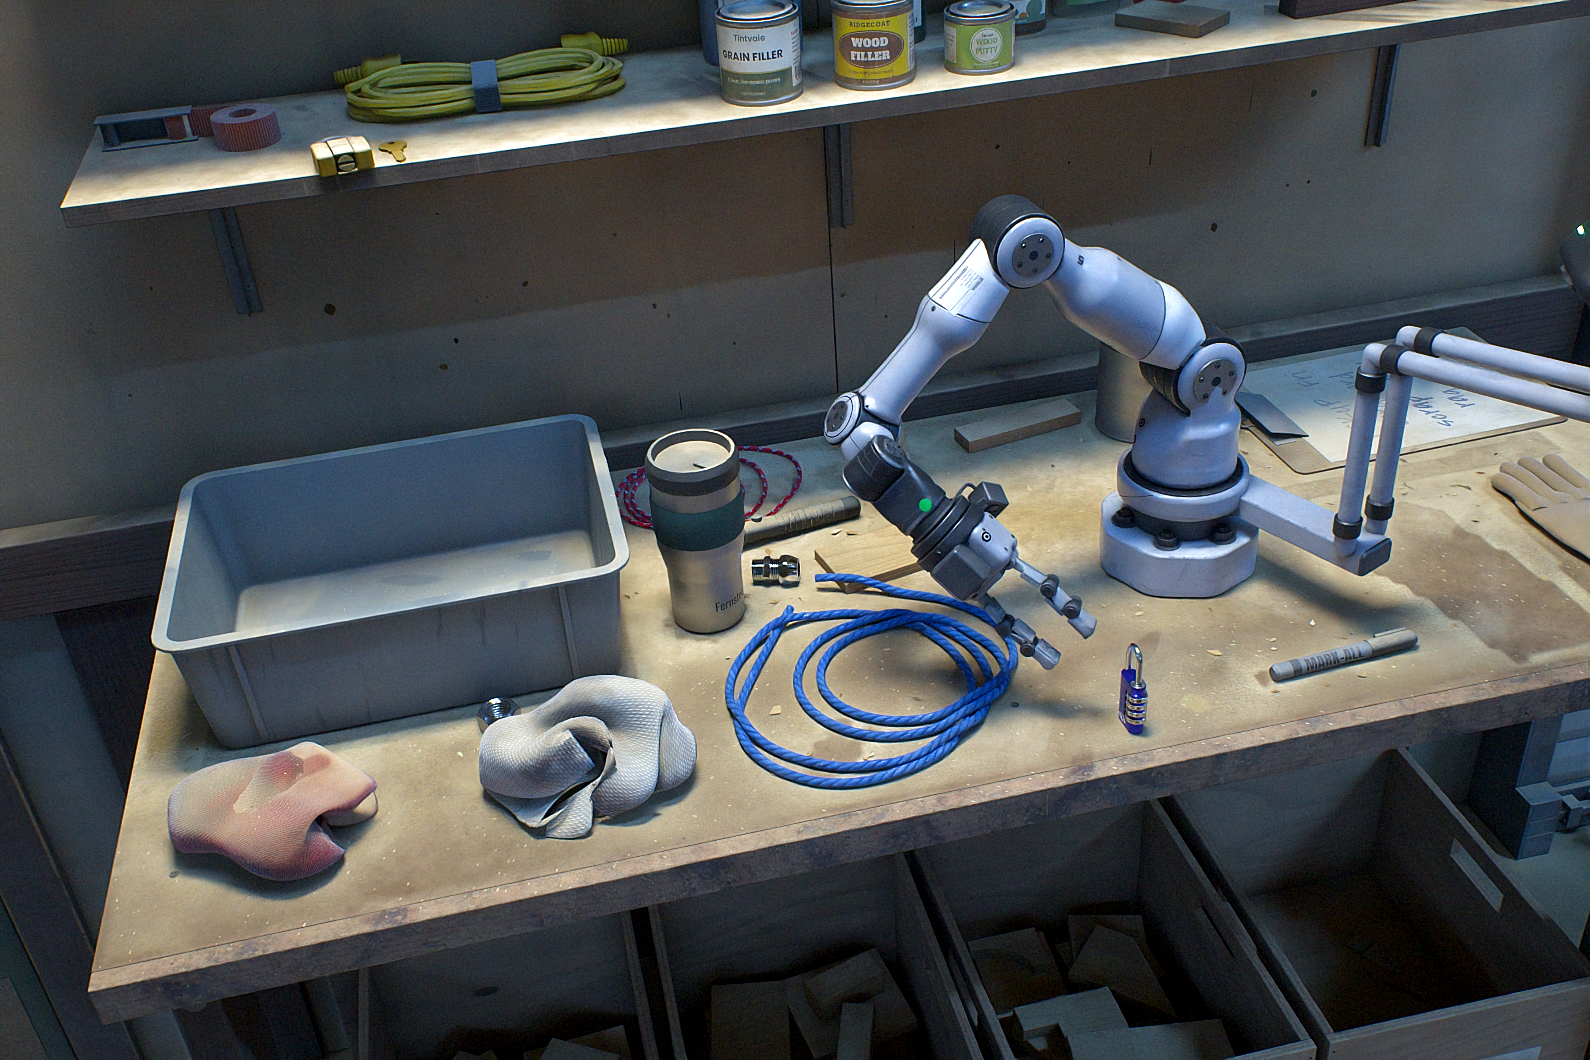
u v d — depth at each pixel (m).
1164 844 1.945
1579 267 1.003
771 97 1.355
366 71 1.440
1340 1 1.467
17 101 1.429
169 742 1.373
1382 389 1.254
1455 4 1.469
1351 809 2.084
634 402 1.727
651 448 1.390
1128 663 1.284
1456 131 1.780
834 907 1.964
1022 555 1.530
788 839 1.221
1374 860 2.134
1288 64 1.689
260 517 1.531
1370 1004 1.975
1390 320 1.851
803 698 1.354
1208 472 1.407
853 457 1.289
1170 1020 1.862
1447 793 2.385
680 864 1.207
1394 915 2.093
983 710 1.323
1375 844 2.123
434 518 1.571
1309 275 1.837
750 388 1.750
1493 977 1.894
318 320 1.598
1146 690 1.345
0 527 1.640
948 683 1.371
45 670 1.740
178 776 1.334
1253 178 1.753
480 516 1.581
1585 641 1.364
